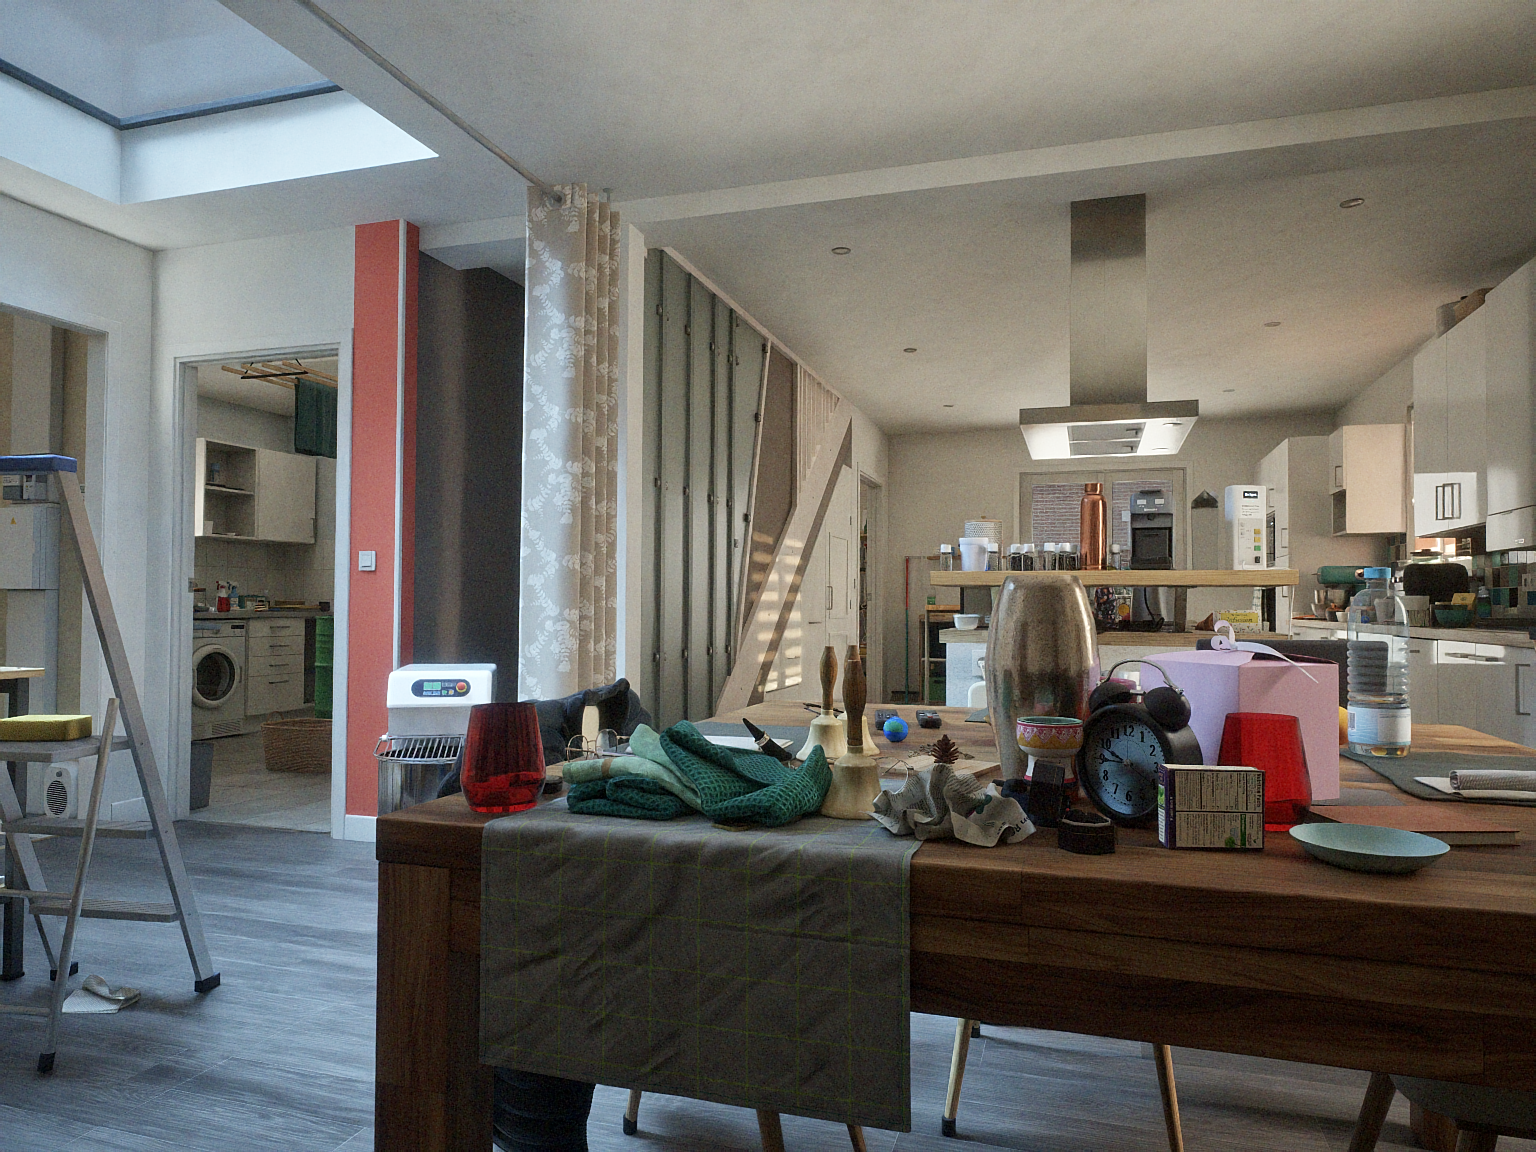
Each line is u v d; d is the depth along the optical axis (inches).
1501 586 190.67
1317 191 149.54
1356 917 29.55
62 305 162.71
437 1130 39.01
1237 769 35.54
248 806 188.11
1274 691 43.39
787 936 34.57
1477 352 165.72
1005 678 43.08
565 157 139.64
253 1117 74.69
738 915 35.14
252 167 149.48
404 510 162.42
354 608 163.40
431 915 39.32
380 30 108.90
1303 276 187.93
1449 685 150.22
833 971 34.08
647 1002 36.15
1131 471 340.14
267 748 228.45
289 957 108.35
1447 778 48.83
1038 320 217.89
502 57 114.15
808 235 168.57
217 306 173.64
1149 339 232.82
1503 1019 28.58
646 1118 74.89
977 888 32.90
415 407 165.11
